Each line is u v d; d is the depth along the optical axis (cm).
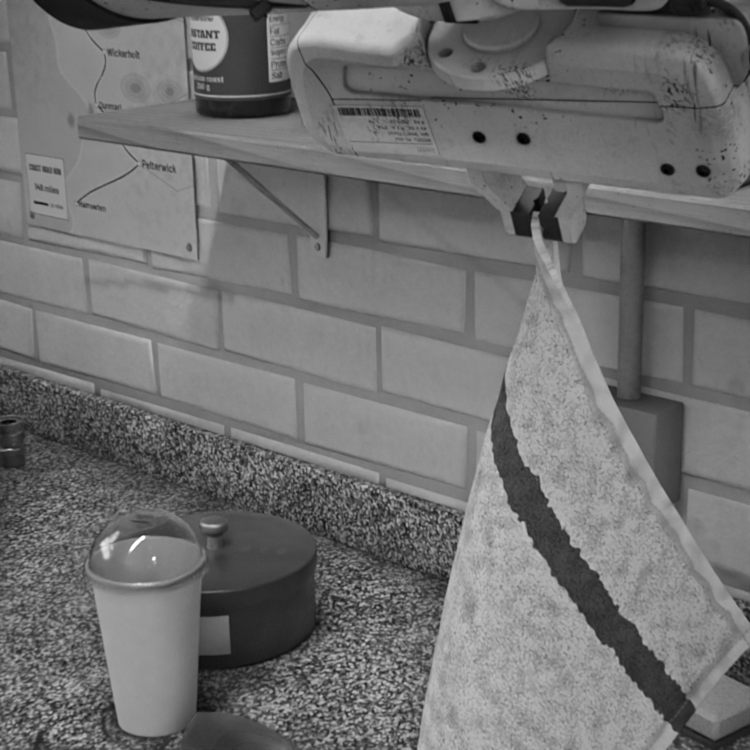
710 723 117.3
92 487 171.7
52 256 182.8
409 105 67.5
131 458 176.3
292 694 127.2
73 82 171.3
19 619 141.1
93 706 125.9
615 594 74.5
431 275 143.1
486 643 74.9
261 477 161.6
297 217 148.1
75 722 123.6
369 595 144.4
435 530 146.2
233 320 163.3
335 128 70.5
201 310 166.4
